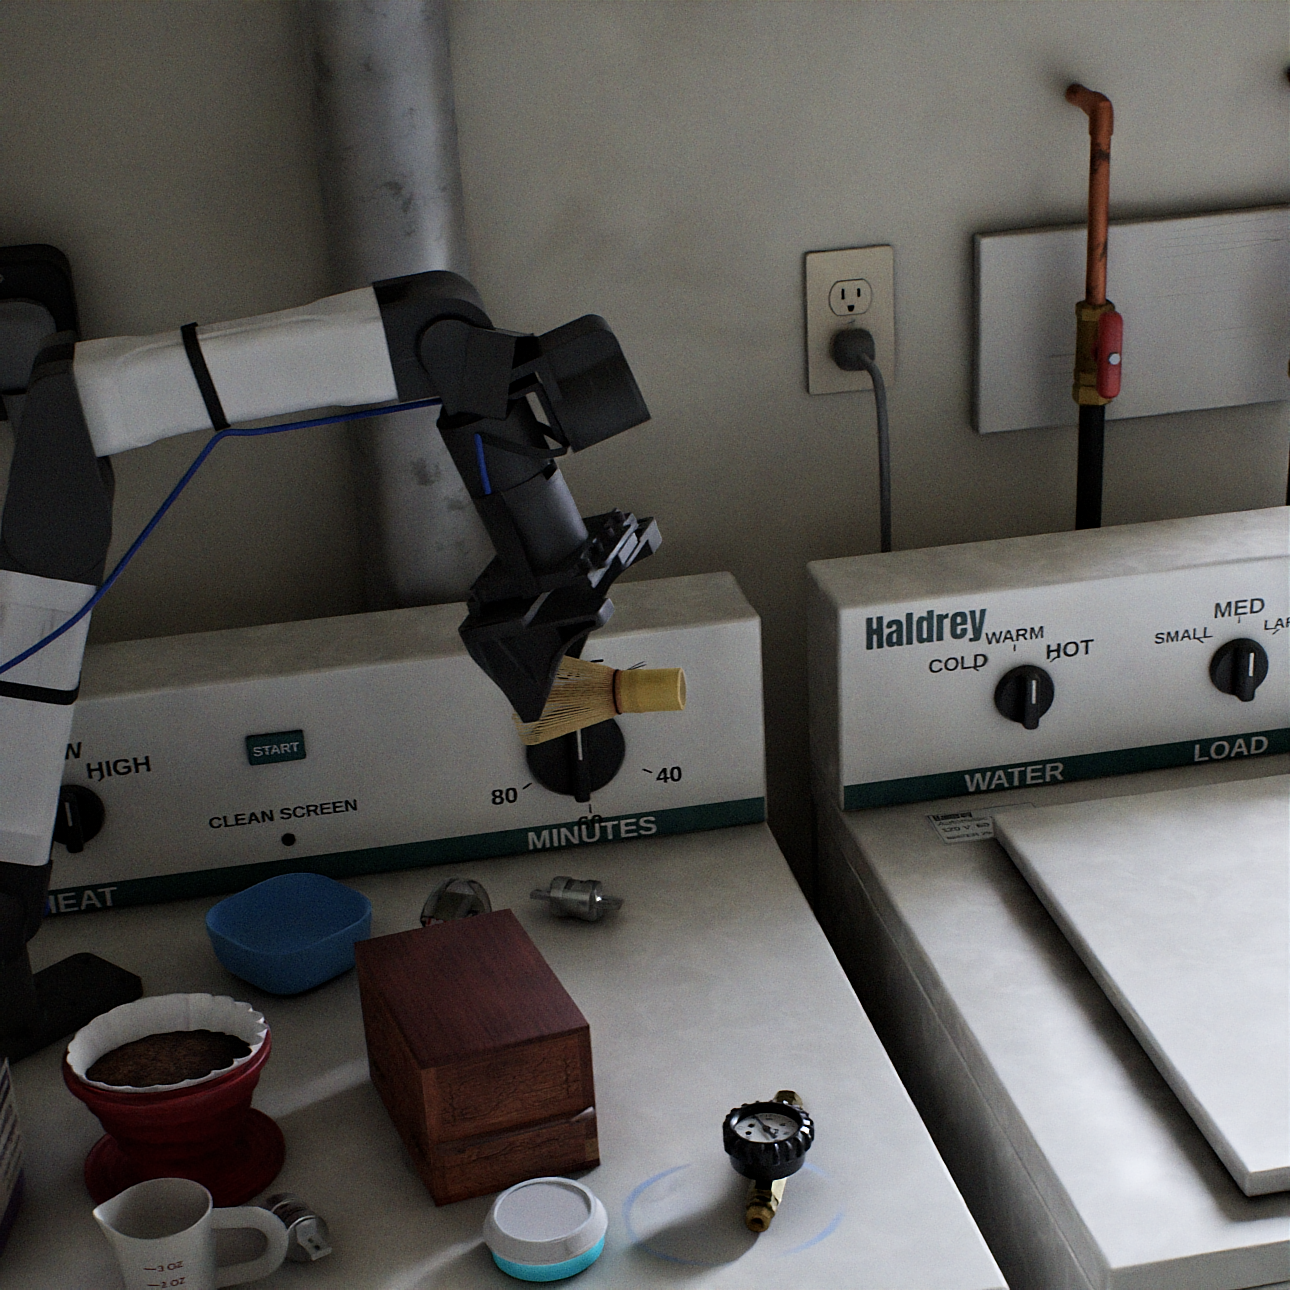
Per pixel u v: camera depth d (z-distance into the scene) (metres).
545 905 1.777
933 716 1.860
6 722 1.522
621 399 1.494
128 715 1.732
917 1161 1.478
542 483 1.514
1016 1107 1.525
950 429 2.007
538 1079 1.444
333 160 1.731
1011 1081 1.550
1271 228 1.963
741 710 1.826
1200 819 1.807
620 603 1.830
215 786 1.769
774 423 1.975
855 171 1.896
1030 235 1.926
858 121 1.879
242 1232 1.445
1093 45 1.889
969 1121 1.630
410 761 1.791
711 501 1.994
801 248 1.915
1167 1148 1.479
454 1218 1.448
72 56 1.747
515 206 1.856
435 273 1.493
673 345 1.929
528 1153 1.464
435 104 1.724
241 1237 1.441
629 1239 1.423
